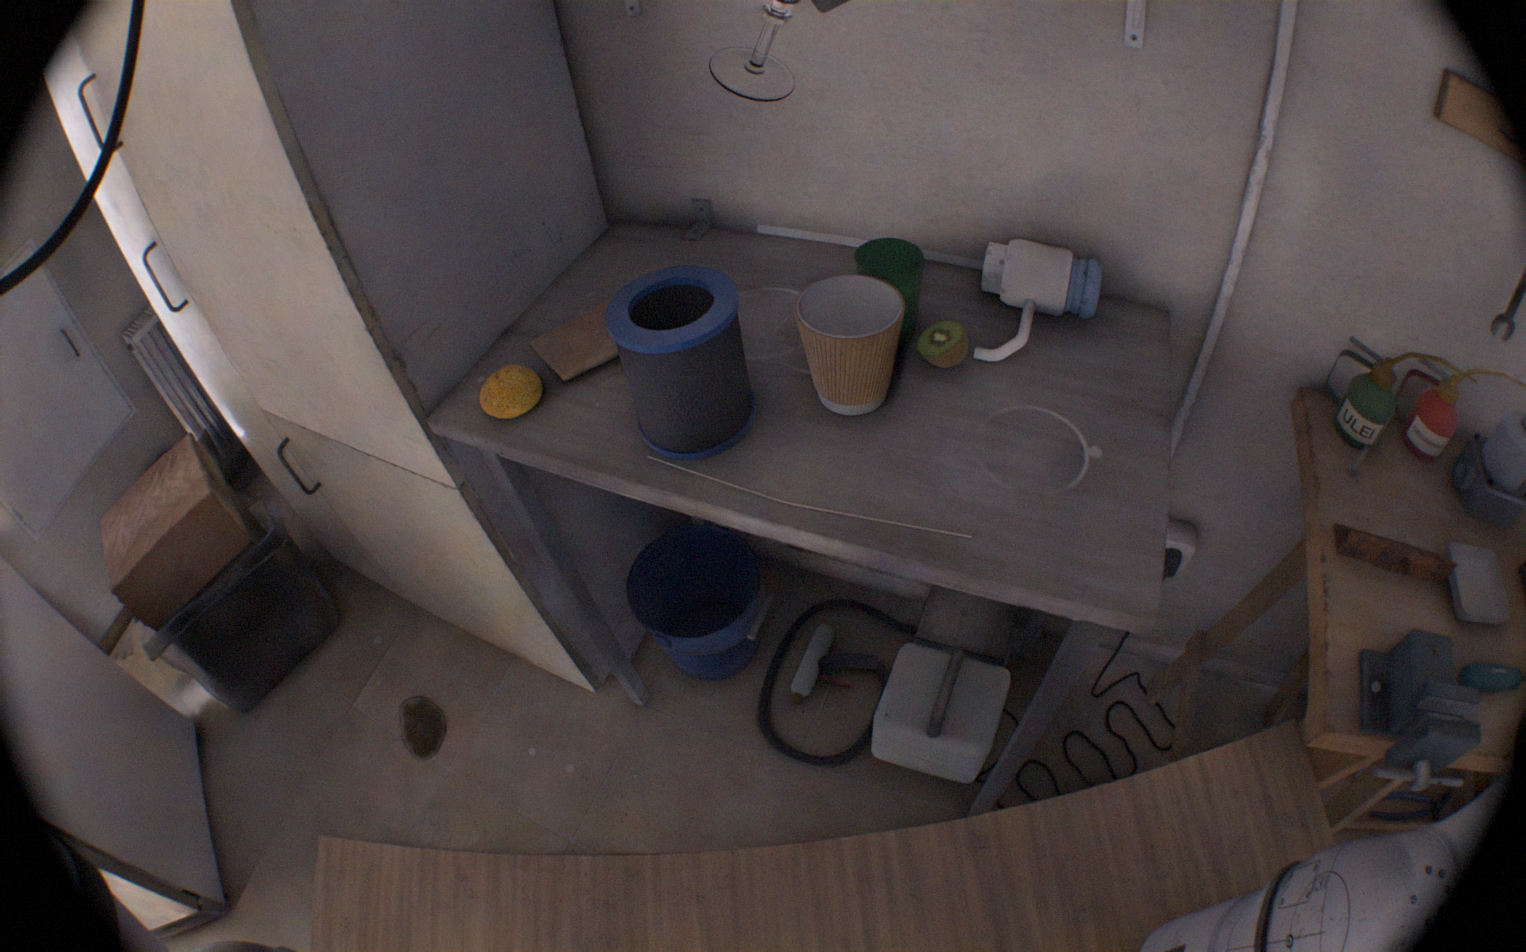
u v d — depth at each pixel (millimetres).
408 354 776
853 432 714
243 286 782
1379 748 458
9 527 1184
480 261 849
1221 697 1255
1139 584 560
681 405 662
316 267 663
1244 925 294
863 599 1548
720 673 1418
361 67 585
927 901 505
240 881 1128
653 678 1470
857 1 691
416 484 973
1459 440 652
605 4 799
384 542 1299
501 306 909
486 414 793
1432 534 574
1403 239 564
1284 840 465
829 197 908
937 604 1284
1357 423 654
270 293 758
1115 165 708
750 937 500
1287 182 610
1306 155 575
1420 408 626
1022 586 577
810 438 714
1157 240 748
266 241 671
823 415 733
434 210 752
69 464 1387
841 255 925
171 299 969
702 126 898
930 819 1206
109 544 1143
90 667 1035
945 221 864
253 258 714
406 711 1445
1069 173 742
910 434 704
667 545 1425
